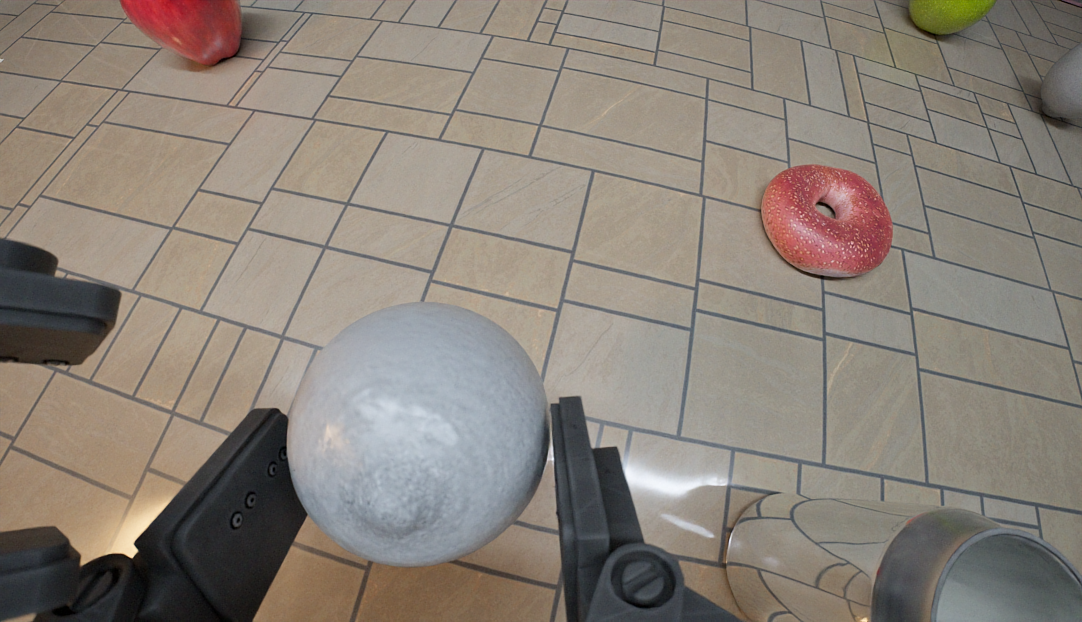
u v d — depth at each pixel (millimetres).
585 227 258
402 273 240
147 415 199
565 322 233
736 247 258
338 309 229
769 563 148
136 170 263
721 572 185
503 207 261
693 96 312
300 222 251
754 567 156
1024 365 235
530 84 308
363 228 251
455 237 251
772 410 218
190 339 217
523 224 257
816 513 145
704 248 257
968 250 269
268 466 85
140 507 181
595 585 60
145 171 263
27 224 241
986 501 200
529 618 174
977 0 327
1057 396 227
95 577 55
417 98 297
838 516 133
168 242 241
